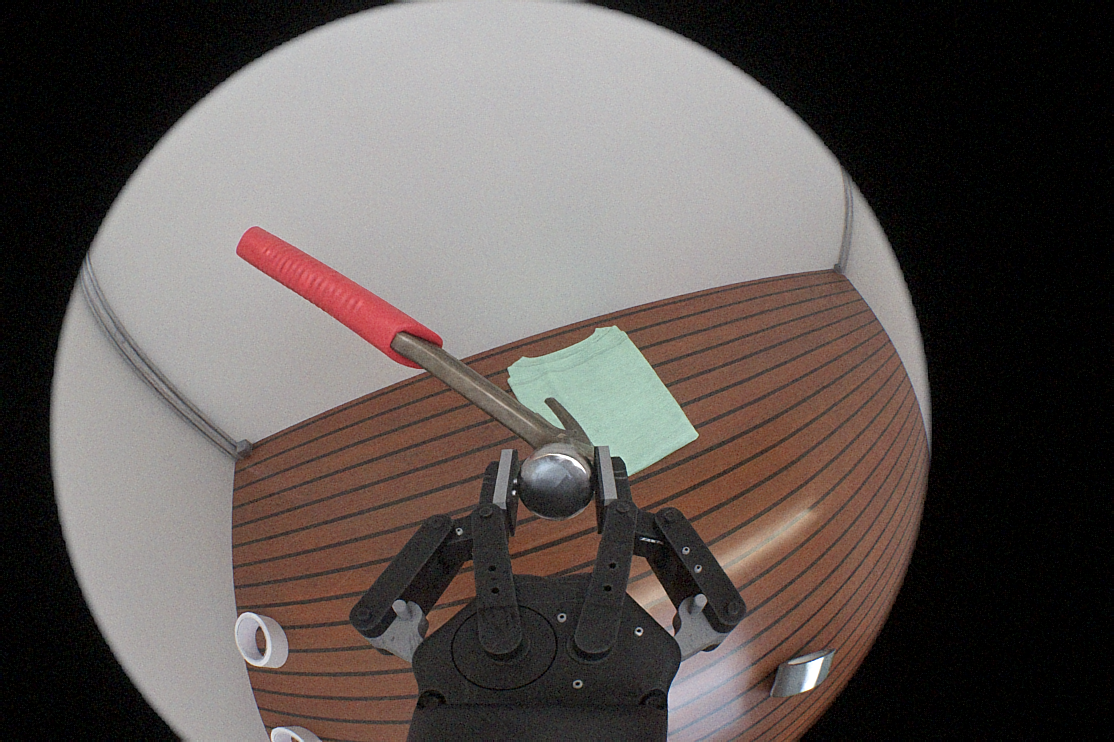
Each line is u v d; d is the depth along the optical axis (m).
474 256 0.514
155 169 0.162
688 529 0.122
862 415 0.427
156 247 0.285
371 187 0.379
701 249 0.569
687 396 0.552
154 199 0.213
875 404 0.420
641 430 0.535
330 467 0.627
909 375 0.375
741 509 0.441
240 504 0.632
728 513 0.445
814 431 0.456
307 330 0.535
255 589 0.530
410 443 0.617
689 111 0.310
